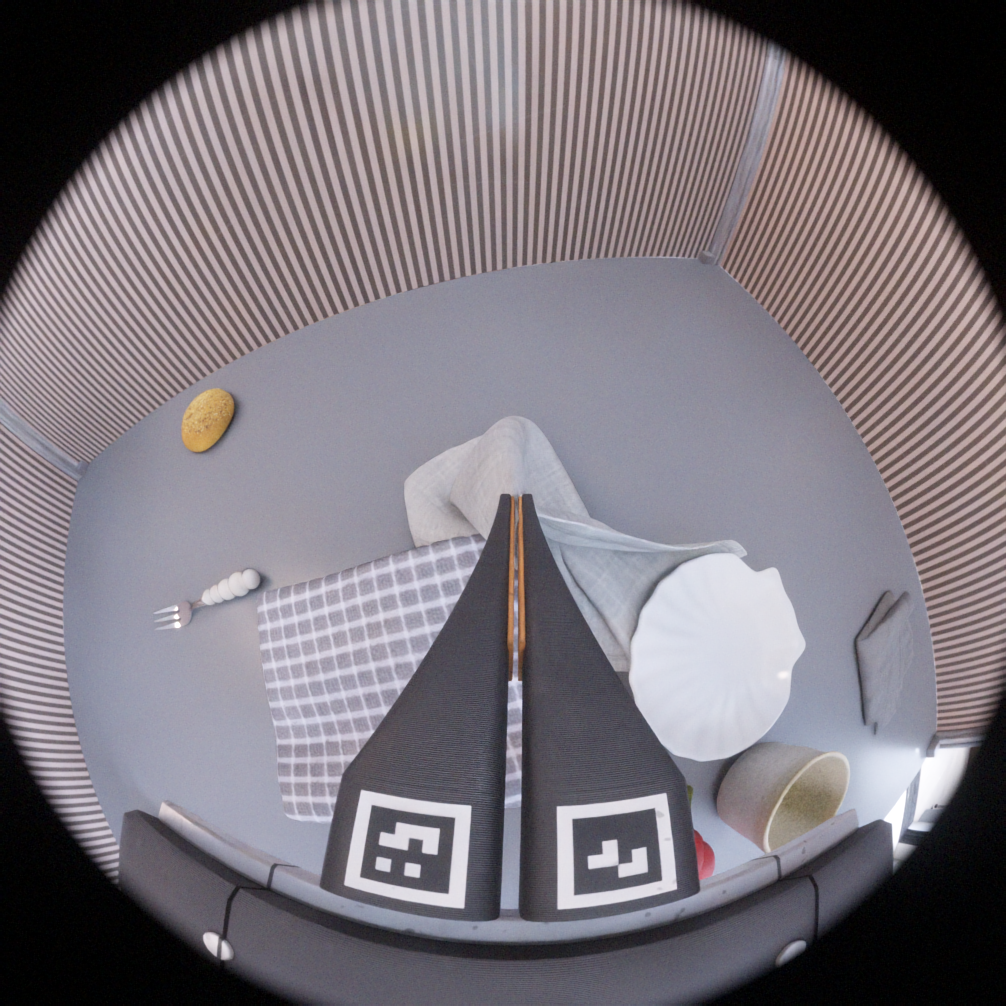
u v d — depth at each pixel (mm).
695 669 199
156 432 307
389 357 320
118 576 235
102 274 133
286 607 171
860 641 187
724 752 166
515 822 172
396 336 332
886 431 240
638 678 193
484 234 325
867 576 221
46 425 191
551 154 242
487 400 295
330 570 242
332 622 167
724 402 295
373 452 279
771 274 325
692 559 218
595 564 225
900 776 114
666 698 194
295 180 191
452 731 50
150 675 199
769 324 354
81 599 220
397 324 340
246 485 271
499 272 375
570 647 65
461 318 340
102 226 90
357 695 152
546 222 327
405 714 53
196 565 242
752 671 195
